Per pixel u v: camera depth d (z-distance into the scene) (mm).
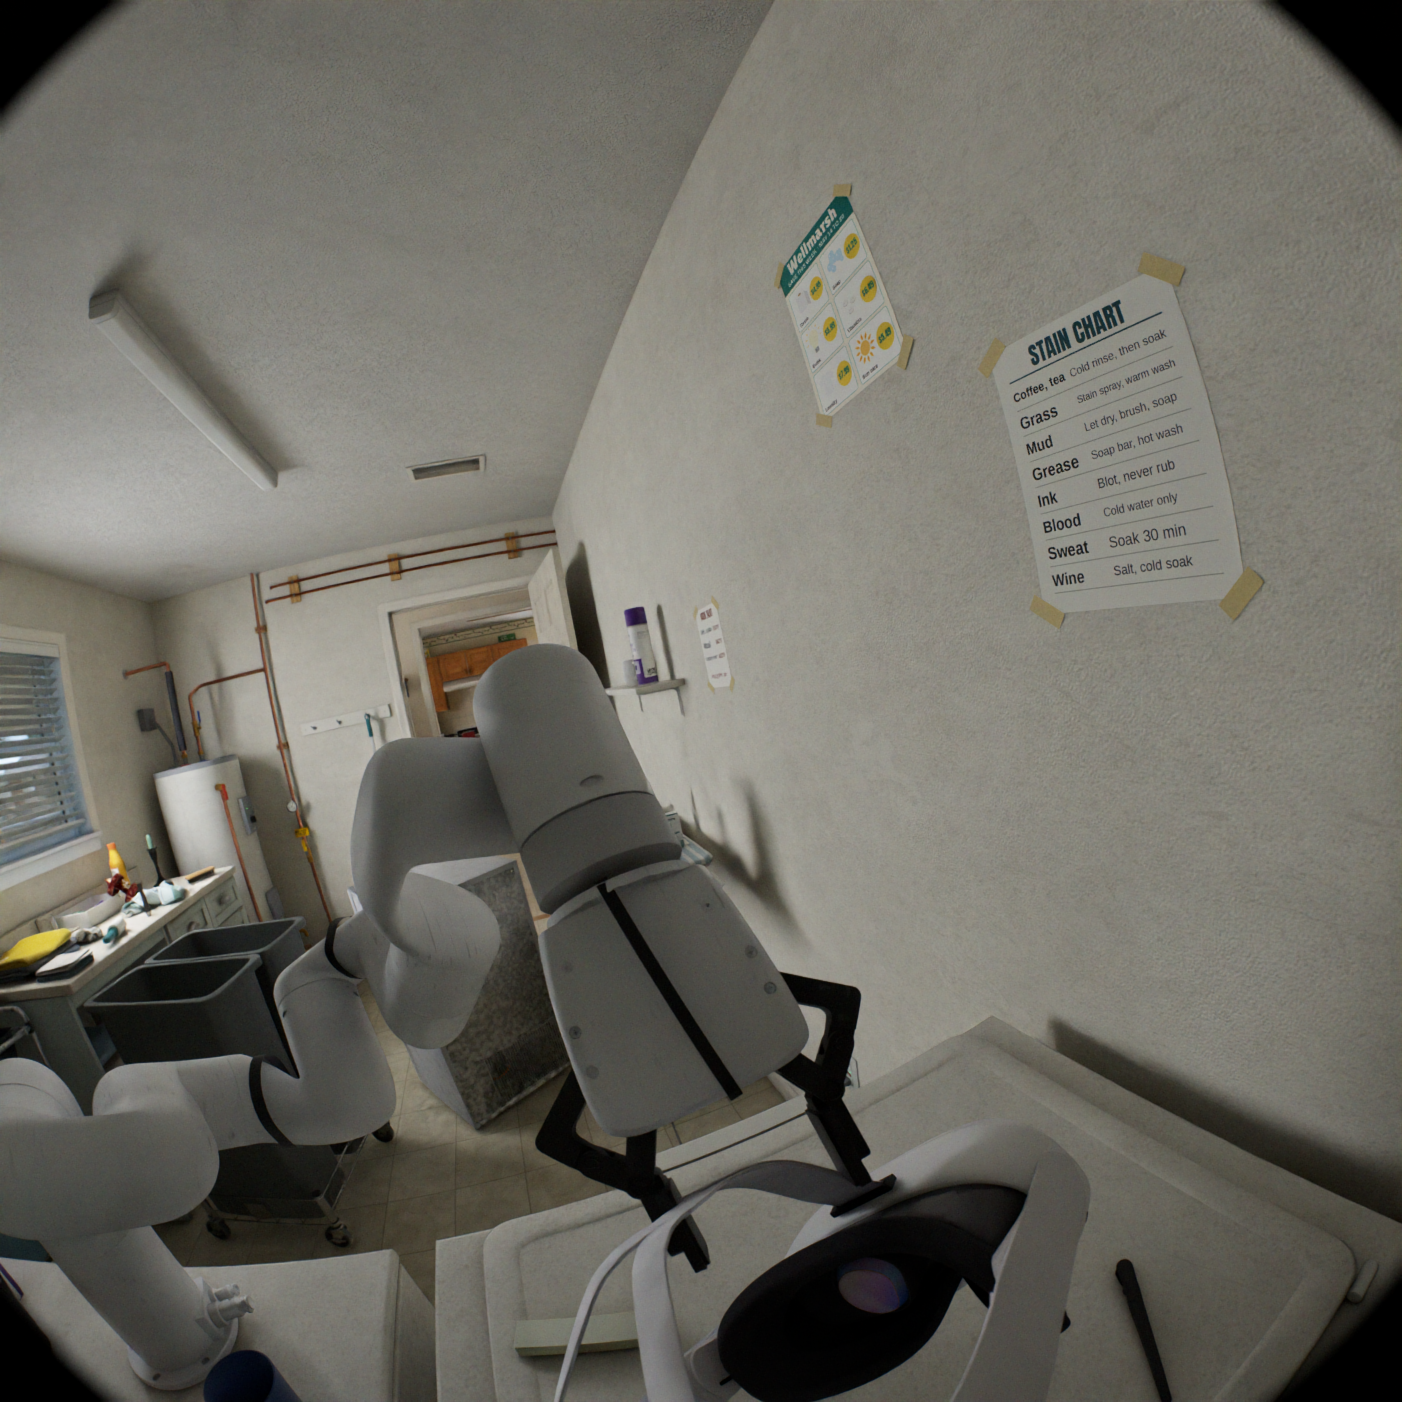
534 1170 1433
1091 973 541
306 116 562
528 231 1054
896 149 503
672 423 1364
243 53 394
